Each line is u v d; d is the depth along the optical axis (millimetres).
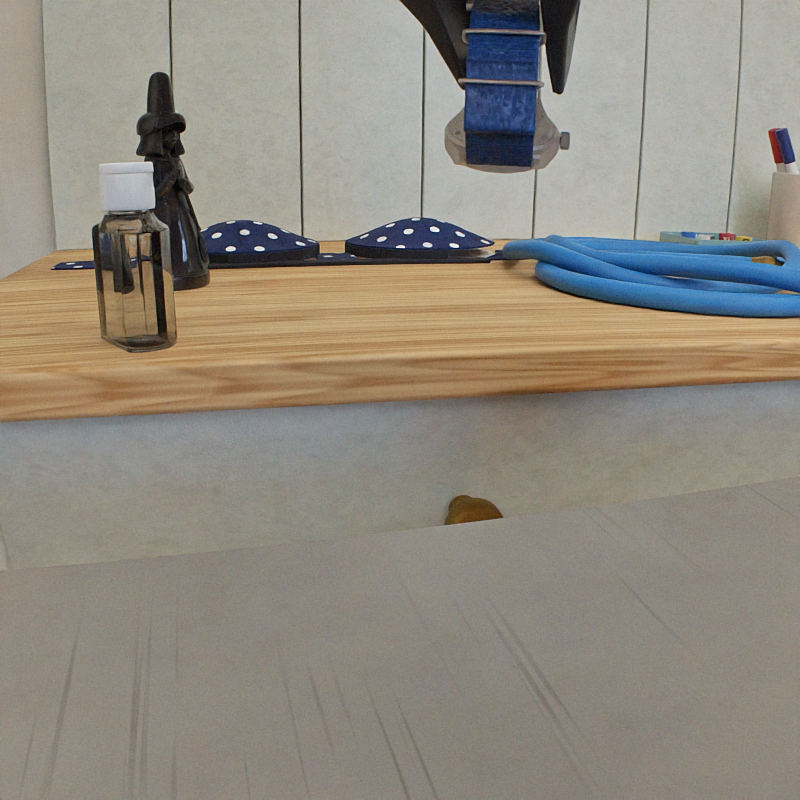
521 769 140
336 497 374
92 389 309
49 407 308
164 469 352
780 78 768
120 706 155
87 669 166
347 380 330
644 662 172
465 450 379
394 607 195
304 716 155
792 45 758
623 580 207
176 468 353
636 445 398
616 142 758
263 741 147
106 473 347
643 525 238
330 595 200
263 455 359
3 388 301
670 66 742
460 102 716
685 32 732
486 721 154
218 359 319
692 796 131
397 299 448
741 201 807
